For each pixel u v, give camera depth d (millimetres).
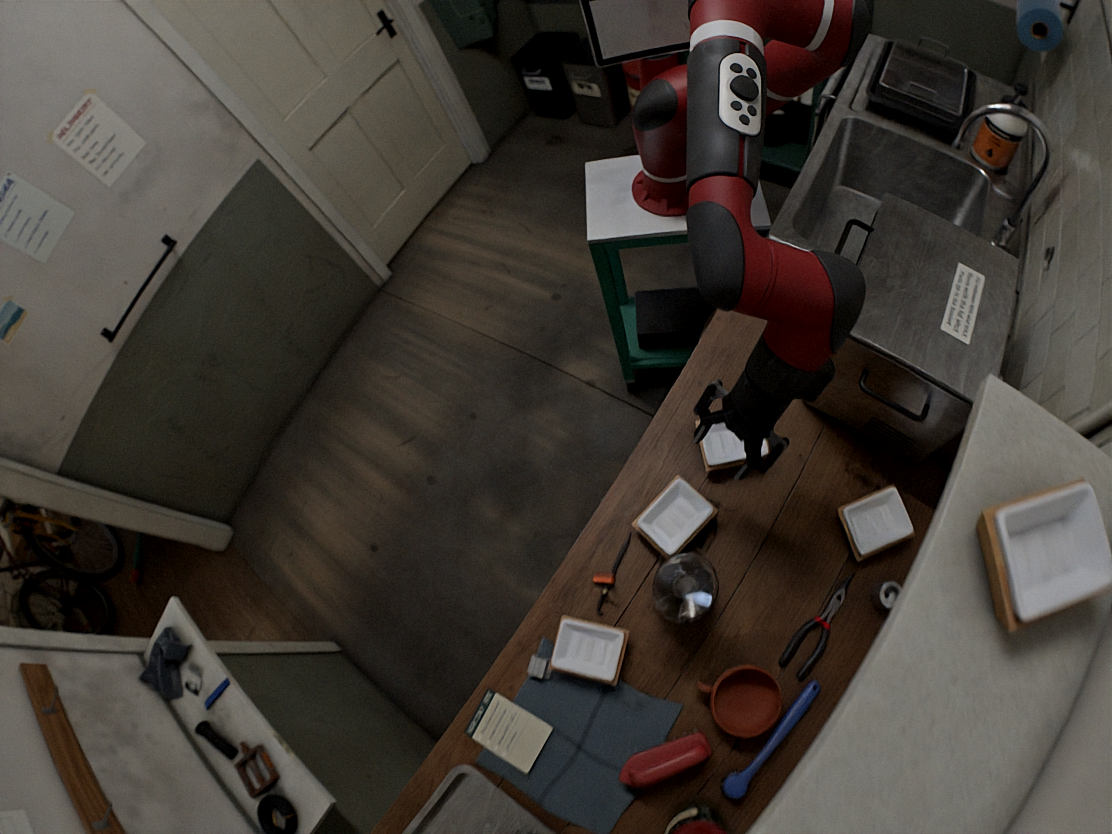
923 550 332
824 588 758
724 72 388
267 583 2285
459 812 857
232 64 1354
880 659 316
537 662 870
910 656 307
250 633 2248
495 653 1832
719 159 407
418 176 2384
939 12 943
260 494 2449
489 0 1845
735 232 414
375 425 2298
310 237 2050
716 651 796
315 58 1582
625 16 651
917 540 716
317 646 1928
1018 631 274
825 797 301
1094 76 378
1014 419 311
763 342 527
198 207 1567
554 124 2495
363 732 1572
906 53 933
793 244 929
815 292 425
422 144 2290
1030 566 266
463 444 2111
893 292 583
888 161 996
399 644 1971
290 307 2173
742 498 848
